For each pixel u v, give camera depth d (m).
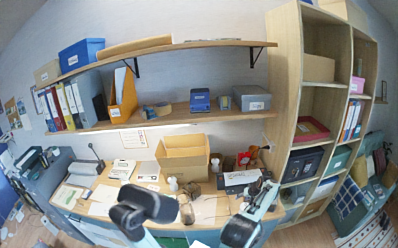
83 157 1.311
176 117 0.822
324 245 0.879
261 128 1.149
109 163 1.250
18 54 0.738
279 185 0.394
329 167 0.914
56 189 0.918
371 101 0.613
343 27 0.473
